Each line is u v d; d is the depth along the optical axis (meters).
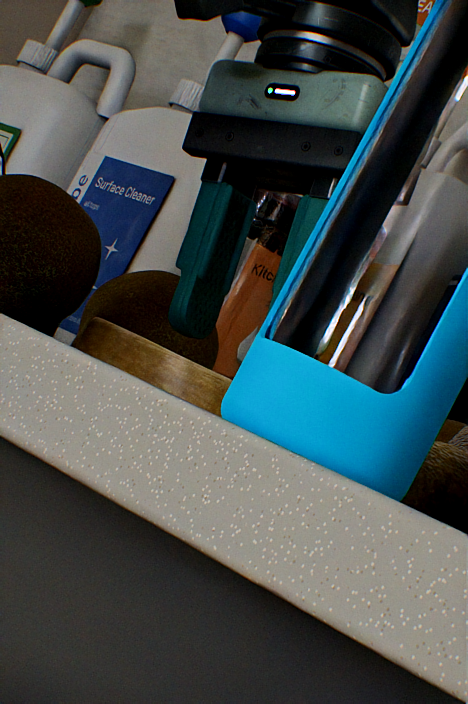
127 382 0.599
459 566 0.477
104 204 1.456
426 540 0.488
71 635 0.851
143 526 0.859
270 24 0.906
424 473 0.732
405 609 0.484
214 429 0.562
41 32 1.870
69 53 1.682
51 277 0.898
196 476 0.558
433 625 0.475
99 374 0.610
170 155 1.423
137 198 1.428
